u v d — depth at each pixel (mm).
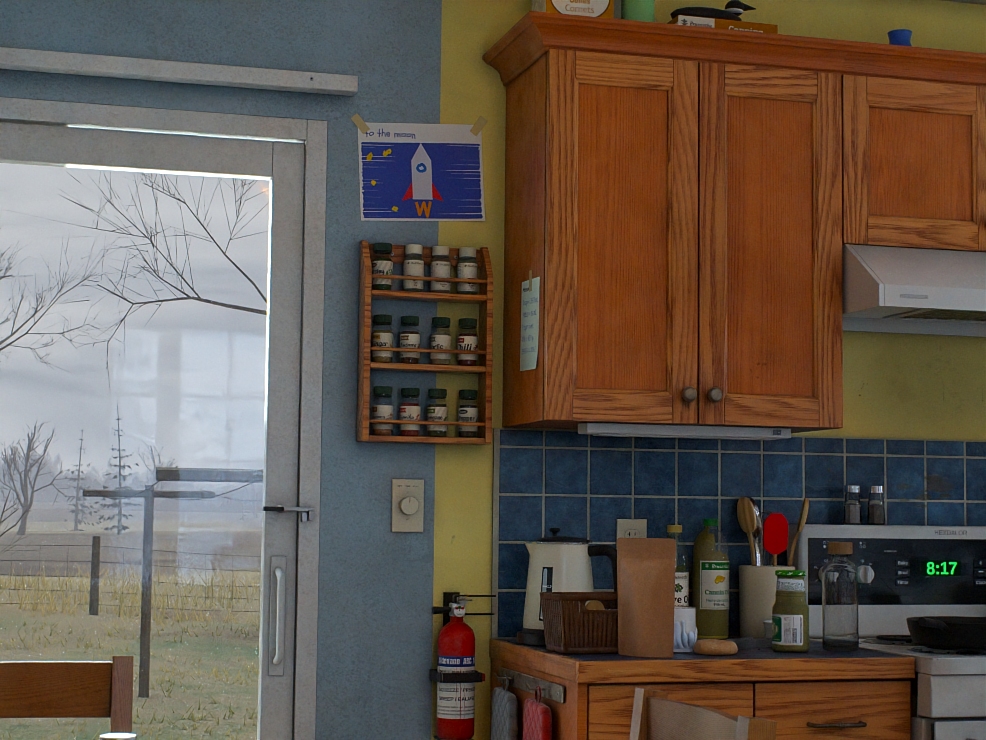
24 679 2703
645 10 3748
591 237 3606
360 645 3723
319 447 3731
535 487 3847
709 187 3676
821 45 3731
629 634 3354
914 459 4105
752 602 3834
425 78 3859
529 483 3844
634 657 3318
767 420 3671
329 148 3788
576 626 3374
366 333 3709
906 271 3680
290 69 3778
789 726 3330
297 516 3728
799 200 3741
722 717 2069
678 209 3653
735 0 3887
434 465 3797
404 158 3831
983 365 4183
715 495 3961
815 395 3710
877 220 3778
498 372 3853
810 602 3914
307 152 3774
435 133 3855
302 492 3714
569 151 3597
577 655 3351
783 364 3701
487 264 3813
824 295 3729
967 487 4137
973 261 3789
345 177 3792
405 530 3763
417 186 3834
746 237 3701
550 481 3858
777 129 3740
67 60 3576
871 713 3379
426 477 3790
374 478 3759
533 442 3854
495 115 3897
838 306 3736
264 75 3685
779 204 3727
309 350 3742
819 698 3351
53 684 2709
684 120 3672
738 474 3981
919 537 4001
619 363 3601
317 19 3803
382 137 3821
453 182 3857
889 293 3605
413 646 3754
